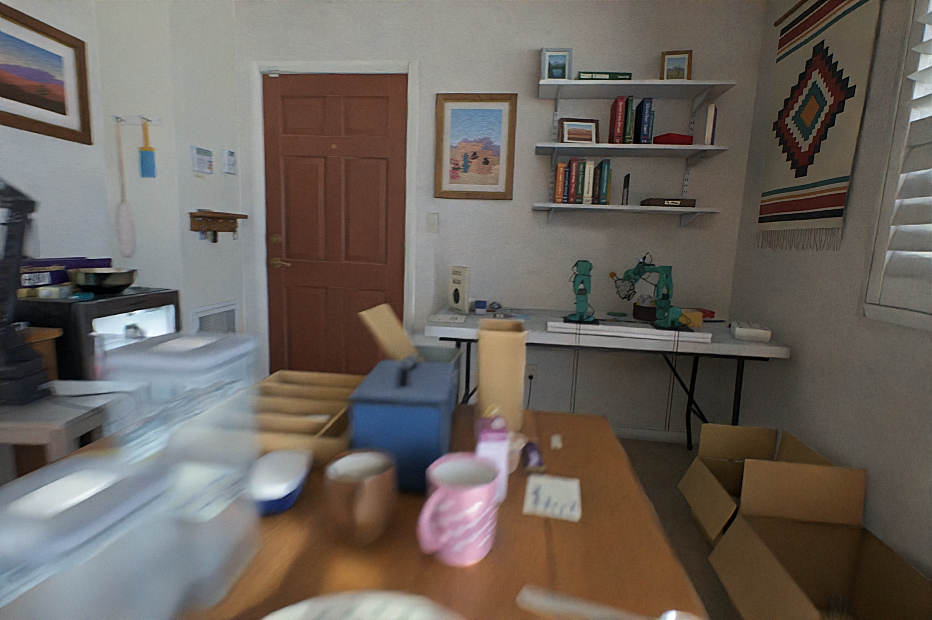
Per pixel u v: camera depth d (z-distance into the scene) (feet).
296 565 1.687
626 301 8.437
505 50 8.068
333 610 1.339
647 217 8.186
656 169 8.055
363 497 1.680
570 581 1.659
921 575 3.923
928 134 4.224
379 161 8.639
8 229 3.734
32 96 6.244
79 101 6.878
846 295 5.325
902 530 4.407
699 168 7.971
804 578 4.732
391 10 8.196
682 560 5.436
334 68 8.417
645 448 8.397
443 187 8.487
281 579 1.617
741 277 7.842
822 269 5.770
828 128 5.700
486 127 8.244
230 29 8.438
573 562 1.759
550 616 1.501
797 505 4.663
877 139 4.986
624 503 2.173
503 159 8.290
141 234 7.532
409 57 8.274
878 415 4.769
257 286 9.186
